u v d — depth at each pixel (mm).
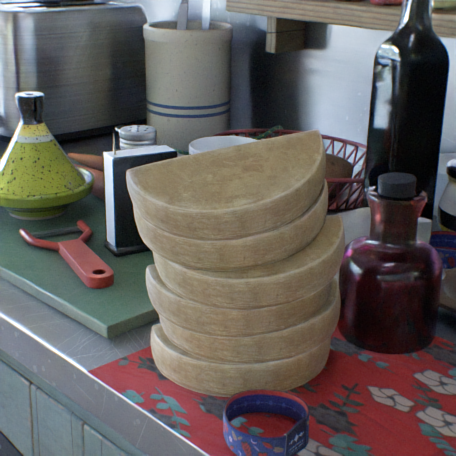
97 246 845
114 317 697
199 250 553
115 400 618
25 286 767
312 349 610
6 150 908
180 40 1182
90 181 921
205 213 534
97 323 691
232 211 532
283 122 1271
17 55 1195
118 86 1305
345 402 601
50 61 1218
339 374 638
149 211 555
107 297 733
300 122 1246
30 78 1209
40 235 863
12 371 811
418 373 642
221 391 601
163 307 597
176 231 550
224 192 545
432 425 578
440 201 911
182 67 1196
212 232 541
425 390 619
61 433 761
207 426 571
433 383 629
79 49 1244
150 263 806
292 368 605
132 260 812
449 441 561
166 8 1416
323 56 1187
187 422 575
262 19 1258
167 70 1203
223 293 559
